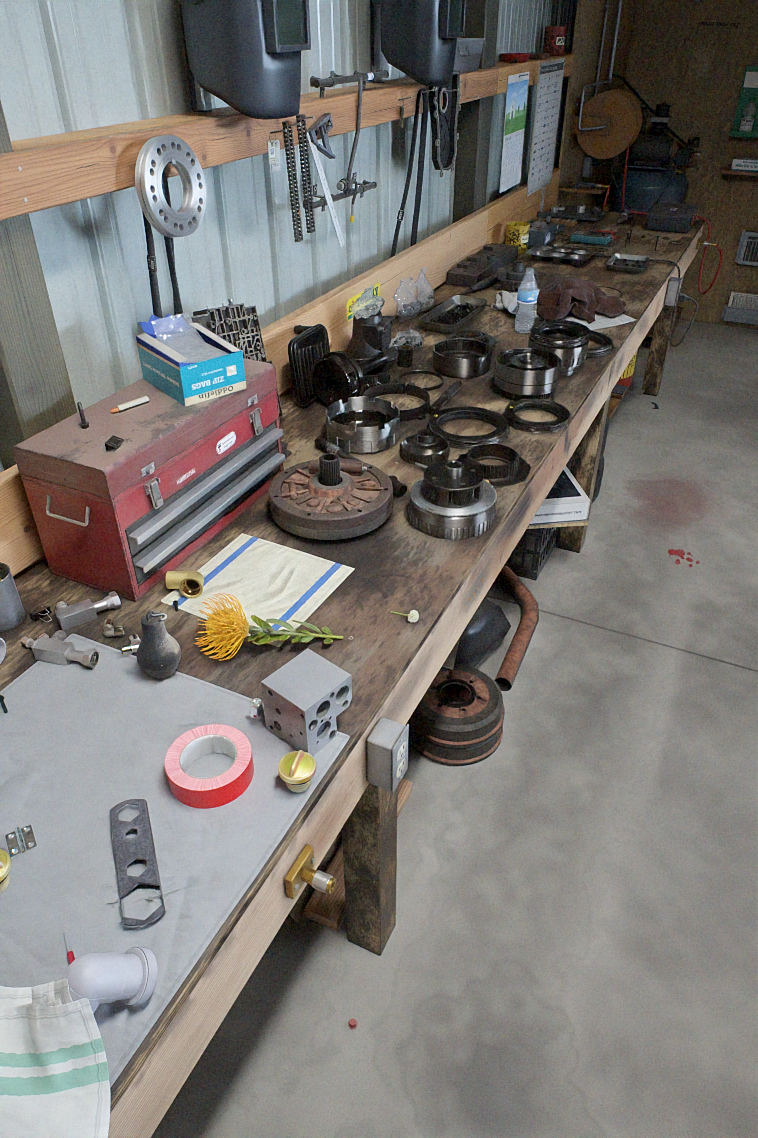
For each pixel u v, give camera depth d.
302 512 1.574
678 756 2.322
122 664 1.306
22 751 1.154
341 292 2.370
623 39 4.673
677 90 4.859
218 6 1.536
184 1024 0.892
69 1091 0.786
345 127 2.155
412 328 2.667
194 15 1.565
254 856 1.009
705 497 3.543
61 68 1.477
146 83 1.668
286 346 2.165
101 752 1.152
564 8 3.985
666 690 2.545
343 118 2.135
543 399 2.119
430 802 2.191
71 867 0.998
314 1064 1.649
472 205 3.285
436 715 2.258
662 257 3.404
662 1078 1.625
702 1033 1.696
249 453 1.631
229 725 1.194
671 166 4.761
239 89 1.614
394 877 1.765
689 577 3.048
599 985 1.780
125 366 1.820
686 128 4.941
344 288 2.397
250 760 1.092
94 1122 0.766
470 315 2.695
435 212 3.180
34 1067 0.803
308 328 2.154
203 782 1.058
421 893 1.966
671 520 3.386
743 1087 1.611
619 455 3.877
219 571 1.520
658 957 1.832
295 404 2.161
